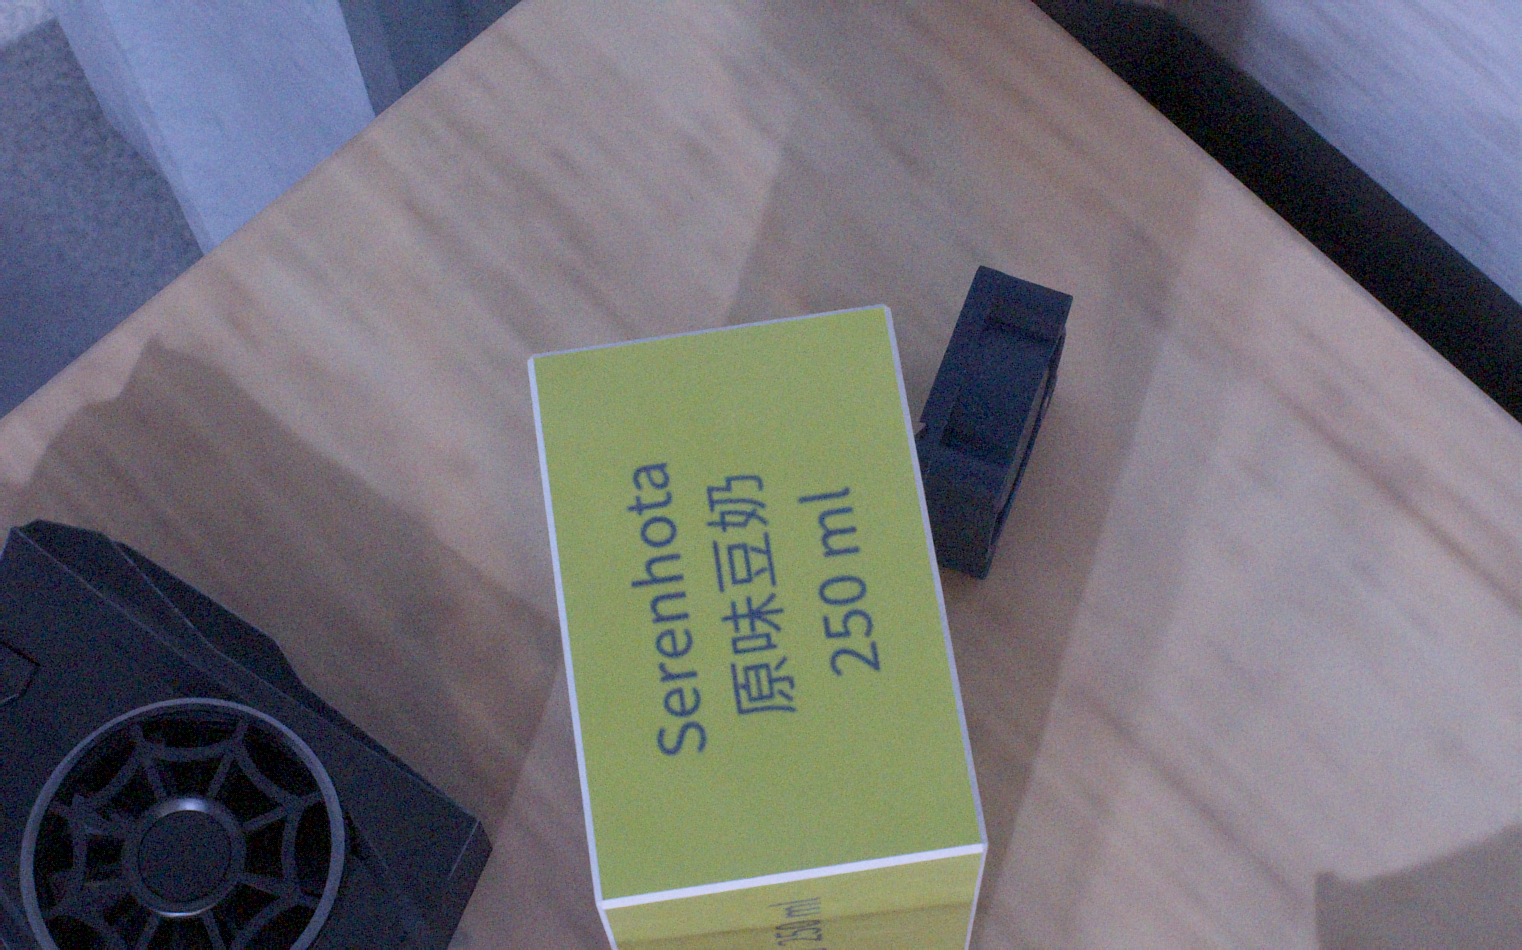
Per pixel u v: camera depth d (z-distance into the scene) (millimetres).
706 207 428
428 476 412
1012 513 407
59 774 375
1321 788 390
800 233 425
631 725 287
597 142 432
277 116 1054
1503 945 381
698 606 292
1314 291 420
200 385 418
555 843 390
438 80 437
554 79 437
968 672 398
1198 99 467
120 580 389
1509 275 428
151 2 1070
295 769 382
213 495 412
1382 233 450
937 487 375
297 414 416
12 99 1381
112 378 419
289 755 380
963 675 398
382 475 412
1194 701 396
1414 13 398
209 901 369
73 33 1277
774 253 424
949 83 435
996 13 439
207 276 425
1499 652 397
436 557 407
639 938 295
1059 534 406
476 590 405
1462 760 391
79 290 1340
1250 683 397
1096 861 387
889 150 430
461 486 411
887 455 298
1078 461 410
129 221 1353
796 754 285
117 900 376
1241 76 450
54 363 1325
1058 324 382
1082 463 410
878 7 440
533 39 440
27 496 412
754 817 283
